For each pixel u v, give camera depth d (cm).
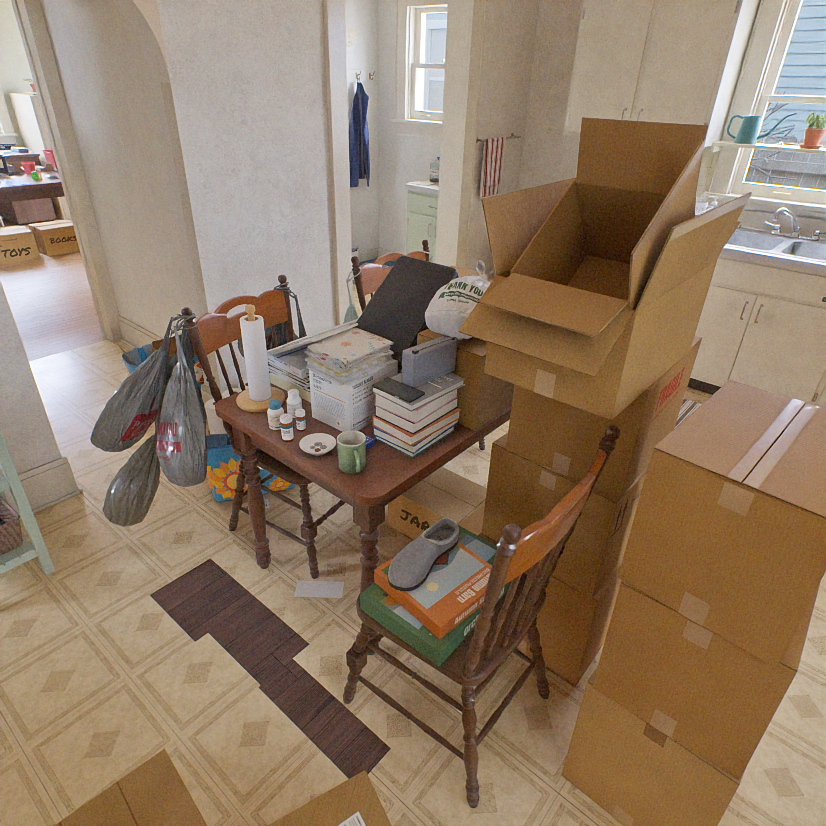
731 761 125.8
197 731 174.7
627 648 131.9
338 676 191.2
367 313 200.4
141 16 225.2
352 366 173.5
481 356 172.4
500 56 389.9
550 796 161.9
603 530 158.7
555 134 426.8
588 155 128.8
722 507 104.9
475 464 296.5
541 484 167.8
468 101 378.2
